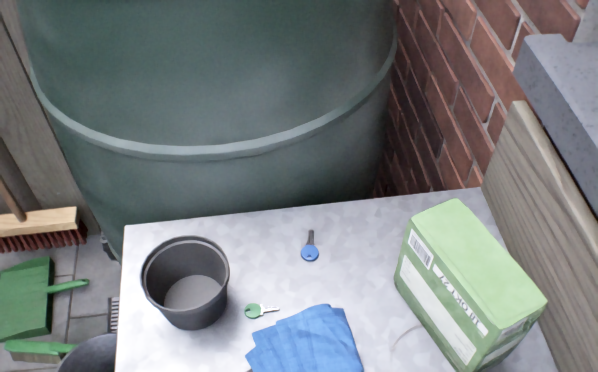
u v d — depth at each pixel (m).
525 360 0.558
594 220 0.487
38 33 0.608
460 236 0.507
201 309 0.531
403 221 0.674
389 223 0.673
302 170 0.720
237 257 0.642
